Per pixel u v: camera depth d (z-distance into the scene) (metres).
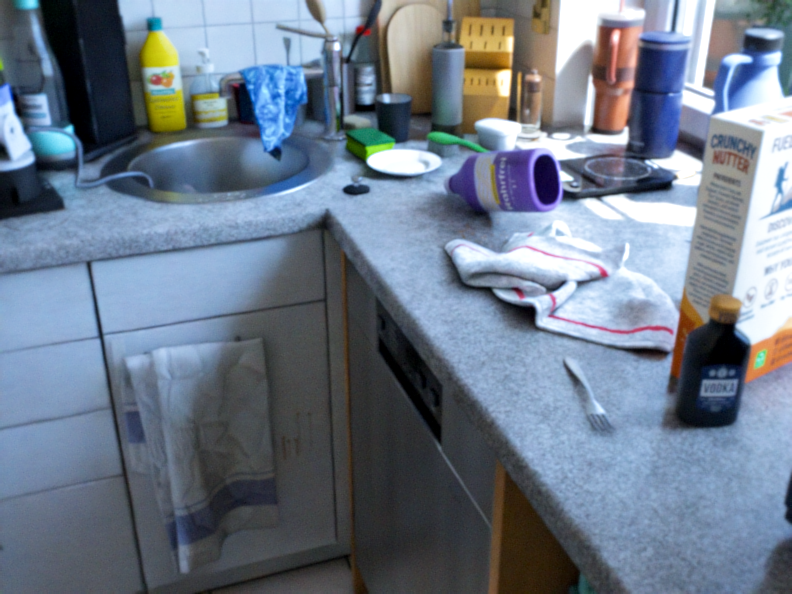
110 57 1.735
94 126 1.739
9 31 1.766
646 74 1.659
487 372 1.024
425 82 2.004
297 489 1.754
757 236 0.899
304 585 1.880
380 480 1.504
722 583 0.729
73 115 1.750
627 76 1.798
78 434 1.539
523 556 1.037
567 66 1.870
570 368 1.021
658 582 0.730
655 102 1.670
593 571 0.766
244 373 1.550
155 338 1.511
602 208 1.490
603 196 1.541
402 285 1.229
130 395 1.523
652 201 1.519
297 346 1.613
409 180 1.618
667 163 1.702
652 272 1.265
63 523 1.605
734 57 1.390
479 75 1.869
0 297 1.391
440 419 1.158
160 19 1.807
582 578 1.050
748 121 0.864
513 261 1.194
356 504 1.710
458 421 1.090
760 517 0.801
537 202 1.309
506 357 1.054
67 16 1.653
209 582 1.862
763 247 0.913
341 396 1.694
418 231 1.402
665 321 1.084
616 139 1.843
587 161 1.654
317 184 1.600
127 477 1.632
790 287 0.976
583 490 0.835
